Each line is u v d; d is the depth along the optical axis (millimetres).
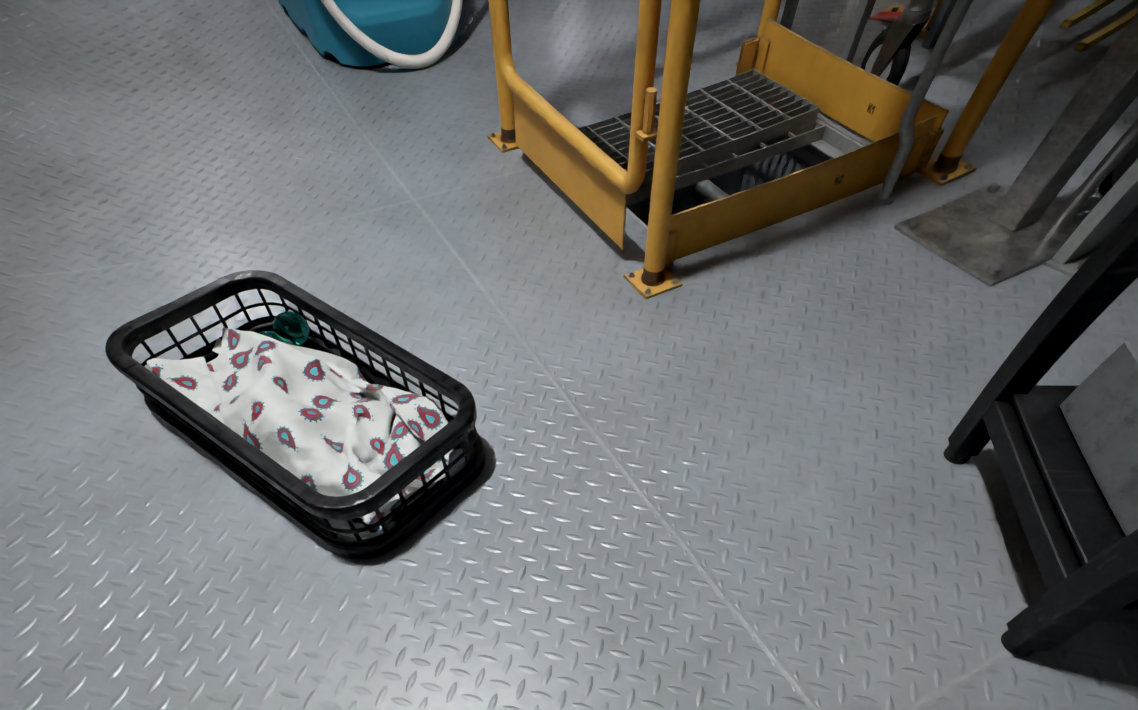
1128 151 1323
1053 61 1780
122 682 863
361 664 871
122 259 1401
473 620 907
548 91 1872
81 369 1209
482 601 925
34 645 897
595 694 843
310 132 1731
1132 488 797
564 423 1132
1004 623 900
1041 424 906
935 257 1391
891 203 1513
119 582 951
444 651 881
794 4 1874
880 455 1079
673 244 1356
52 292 1329
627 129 1694
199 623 911
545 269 1395
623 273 1384
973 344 1232
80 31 1897
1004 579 940
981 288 1326
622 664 867
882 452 1083
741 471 1063
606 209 1373
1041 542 826
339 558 971
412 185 1592
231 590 941
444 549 978
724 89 1802
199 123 1728
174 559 972
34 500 1037
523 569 956
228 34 1992
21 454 1090
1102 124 1295
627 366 1216
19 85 1726
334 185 1589
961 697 840
